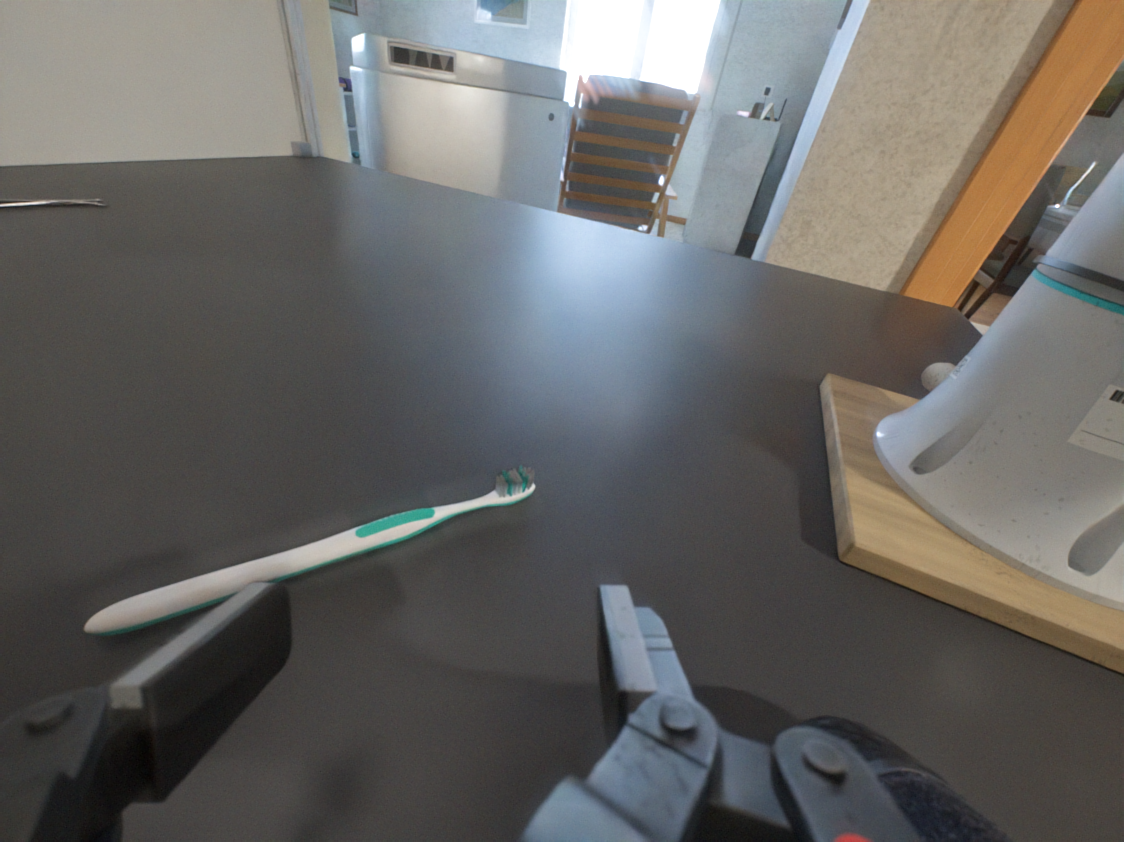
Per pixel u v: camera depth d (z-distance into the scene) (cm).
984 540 22.7
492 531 21.7
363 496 22.4
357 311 39.3
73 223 47.5
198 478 22.0
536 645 17.5
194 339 32.2
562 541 21.8
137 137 72.9
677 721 6.3
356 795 13.2
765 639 19.0
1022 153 68.4
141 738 7.3
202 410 26.1
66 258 40.3
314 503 21.7
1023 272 228.4
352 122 466.8
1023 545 21.9
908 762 11.8
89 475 21.3
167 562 18.3
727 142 329.2
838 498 25.8
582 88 201.4
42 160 64.4
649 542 22.4
